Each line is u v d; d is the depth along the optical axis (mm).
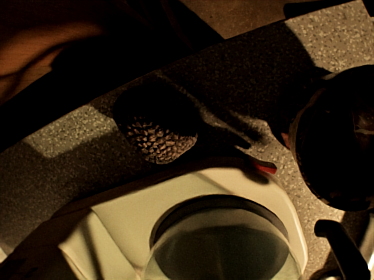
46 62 259
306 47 230
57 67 301
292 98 233
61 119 268
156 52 521
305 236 277
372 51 222
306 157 154
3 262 165
